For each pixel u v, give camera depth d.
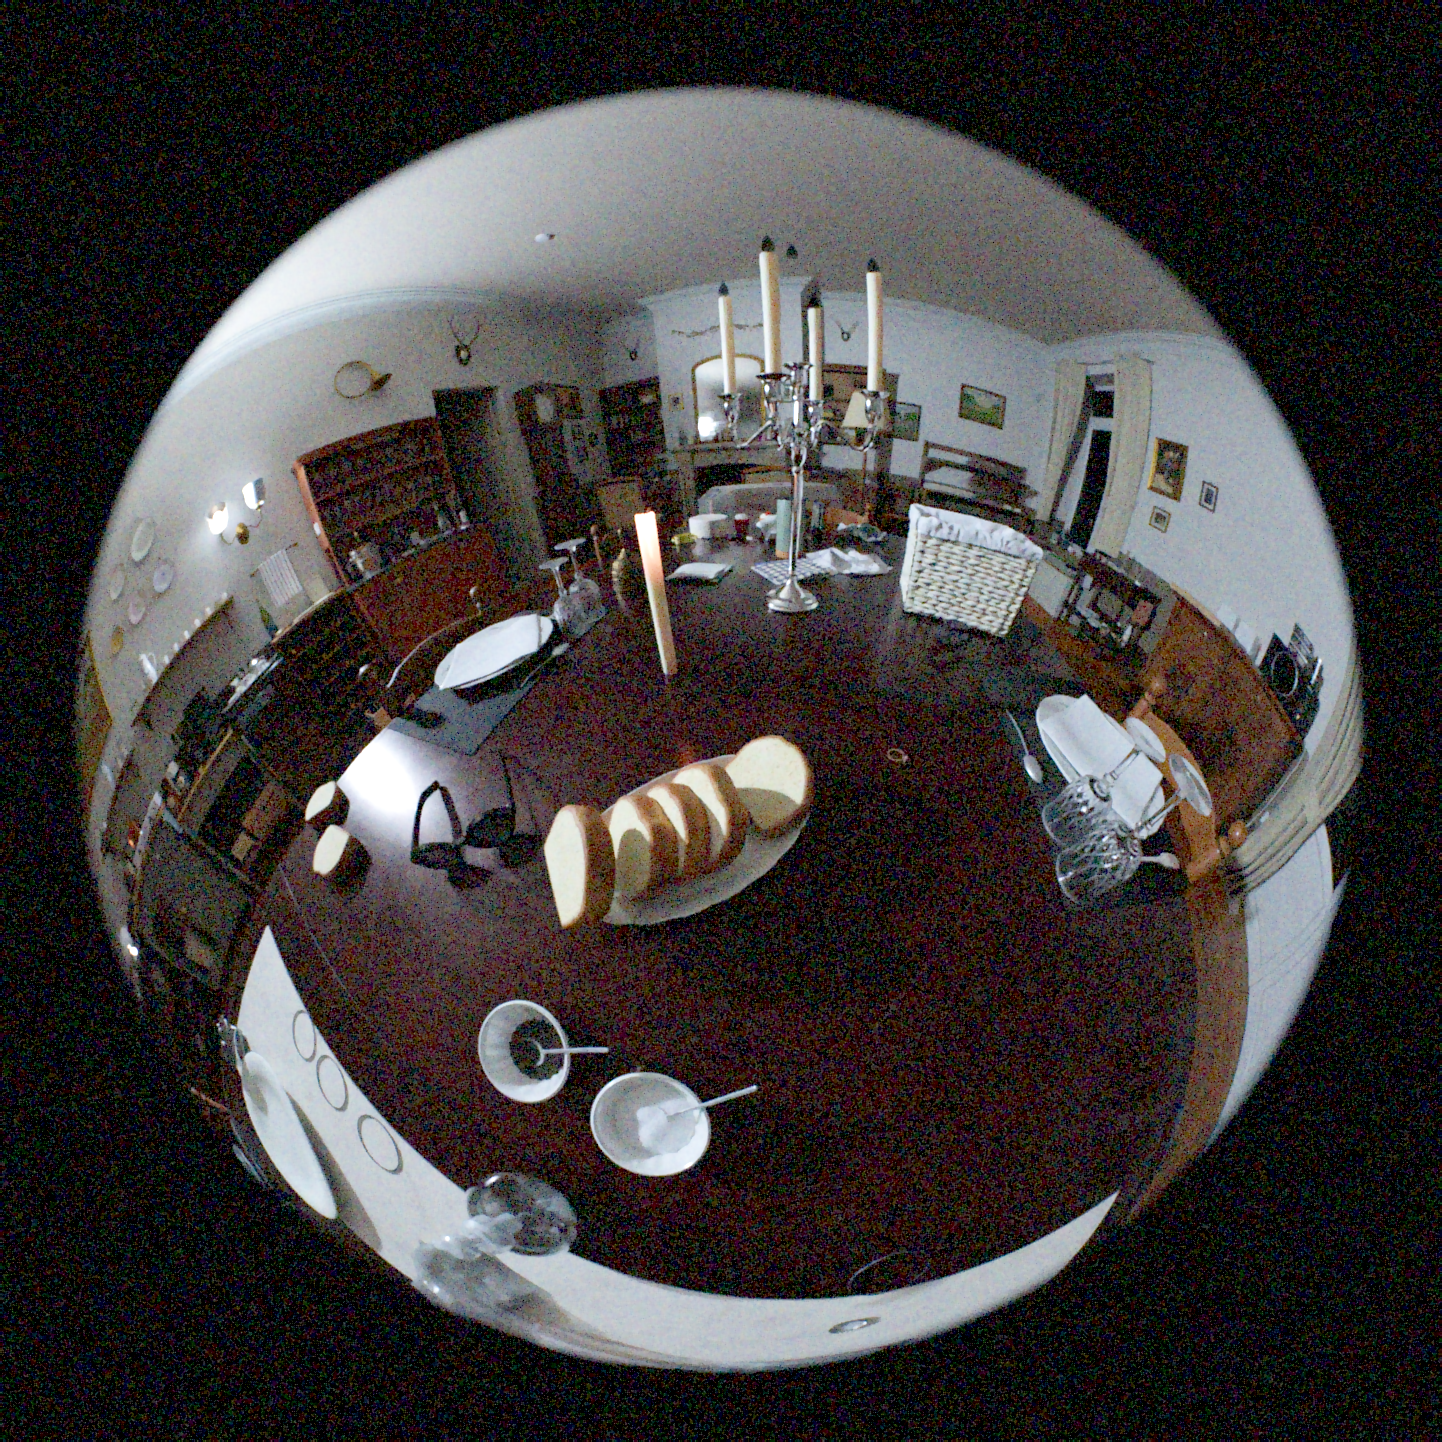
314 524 0.963
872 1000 0.191
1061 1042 0.116
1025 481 2.662
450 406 2.272
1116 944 0.152
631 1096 0.139
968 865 0.256
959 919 0.223
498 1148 0.096
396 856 0.282
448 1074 0.134
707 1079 0.160
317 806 0.300
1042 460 2.343
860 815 0.309
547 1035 0.169
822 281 1.523
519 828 0.316
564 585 0.867
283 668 0.853
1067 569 2.088
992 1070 0.125
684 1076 0.162
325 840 0.261
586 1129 0.126
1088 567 1.740
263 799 0.826
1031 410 1.950
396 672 0.510
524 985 0.205
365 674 0.423
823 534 1.141
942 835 0.282
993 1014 0.158
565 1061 0.145
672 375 2.779
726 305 0.286
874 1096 0.137
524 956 0.223
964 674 0.467
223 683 0.604
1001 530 0.552
